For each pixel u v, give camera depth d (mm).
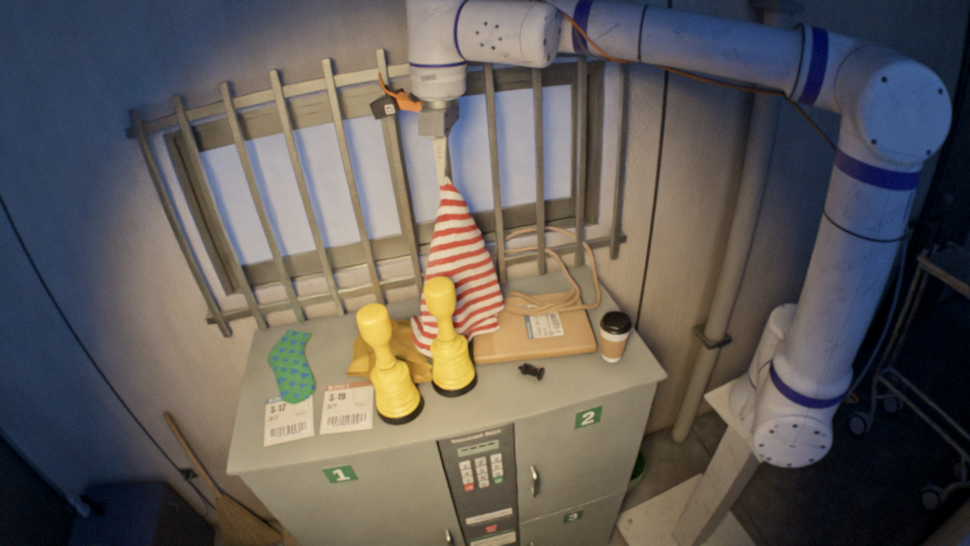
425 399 915
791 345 689
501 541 1203
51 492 1292
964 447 1443
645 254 1323
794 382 678
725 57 613
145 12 685
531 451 954
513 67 954
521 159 1147
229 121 802
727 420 1006
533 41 604
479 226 1213
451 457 905
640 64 999
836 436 1713
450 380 906
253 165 952
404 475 900
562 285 1196
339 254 1116
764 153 1102
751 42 584
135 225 909
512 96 1051
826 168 1324
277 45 803
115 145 802
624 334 898
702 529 1293
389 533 1035
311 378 972
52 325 967
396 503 958
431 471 910
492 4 623
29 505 1138
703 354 1552
